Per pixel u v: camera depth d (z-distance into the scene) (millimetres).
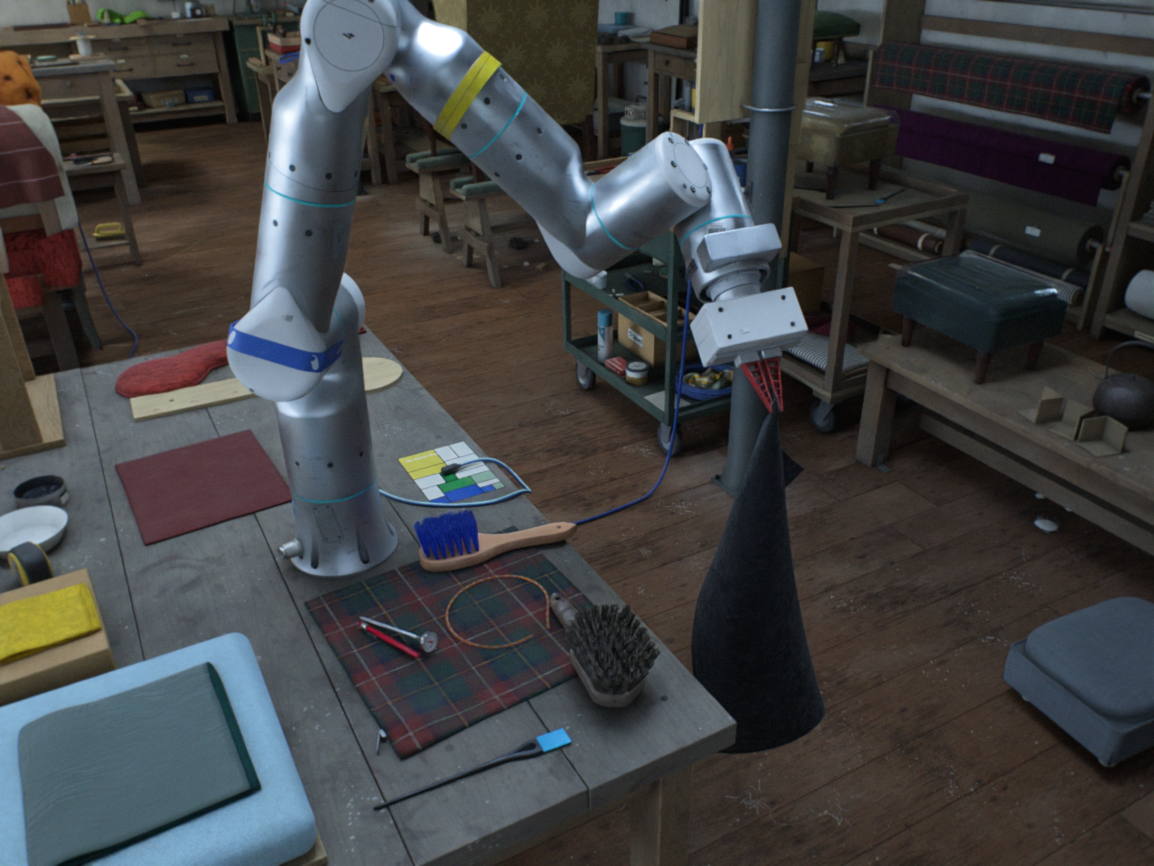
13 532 1496
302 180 1065
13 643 1150
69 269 3402
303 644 1264
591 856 1951
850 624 2559
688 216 1214
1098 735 2054
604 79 6950
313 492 1337
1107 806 2035
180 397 1890
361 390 1320
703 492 3142
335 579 1384
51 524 1511
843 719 2264
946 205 3192
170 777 977
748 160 2659
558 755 1091
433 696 1169
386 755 1096
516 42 4564
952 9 4922
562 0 4560
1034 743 2189
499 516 1519
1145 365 3919
